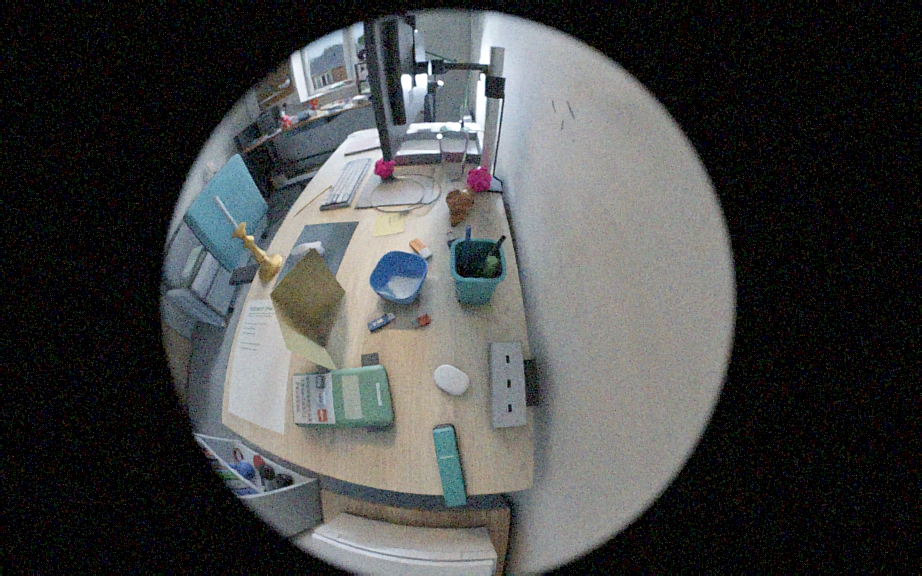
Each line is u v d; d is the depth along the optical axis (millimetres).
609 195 170
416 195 572
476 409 327
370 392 308
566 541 129
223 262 564
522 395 316
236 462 616
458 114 1814
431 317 405
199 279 853
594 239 210
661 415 94
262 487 586
